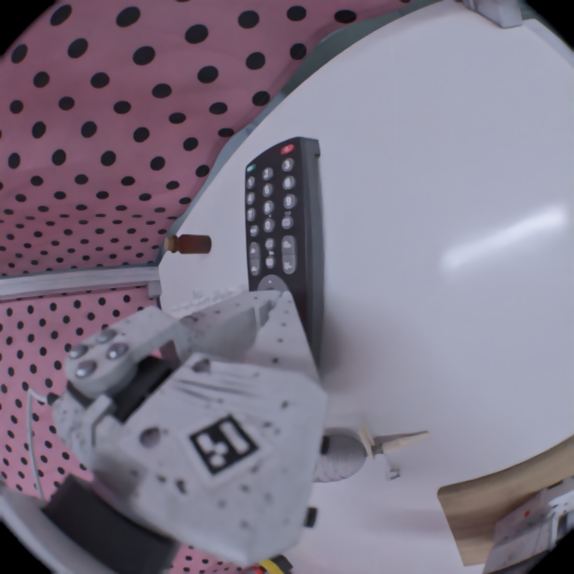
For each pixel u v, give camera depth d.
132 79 0.092
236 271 0.218
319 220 0.138
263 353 0.062
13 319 0.195
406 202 0.108
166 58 0.088
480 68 0.052
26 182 0.098
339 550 0.151
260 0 0.068
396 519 0.109
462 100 0.070
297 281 0.136
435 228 0.099
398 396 0.118
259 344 0.066
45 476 0.123
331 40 0.616
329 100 0.129
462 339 0.093
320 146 0.140
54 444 0.179
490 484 0.060
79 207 0.188
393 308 0.119
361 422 0.136
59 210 0.170
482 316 0.085
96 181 0.167
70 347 0.271
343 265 0.139
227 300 0.094
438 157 0.090
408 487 0.107
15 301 0.204
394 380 0.120
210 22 0.074
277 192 0.140
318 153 0.138
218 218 0.236
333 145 0.133
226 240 0.227
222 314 0.082
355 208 0.129
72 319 0.302
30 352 0.202
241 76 0.132
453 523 0.068
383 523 0.117
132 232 0.319
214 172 0.824
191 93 0.132
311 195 0.131
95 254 0.317
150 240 0.365
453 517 0.070
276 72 0.139
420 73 0.080
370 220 0.124
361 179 0.124
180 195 0.262
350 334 0.140
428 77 0.078
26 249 0.187
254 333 0.095
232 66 0.120
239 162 0.205
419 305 0.109
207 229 0.255
